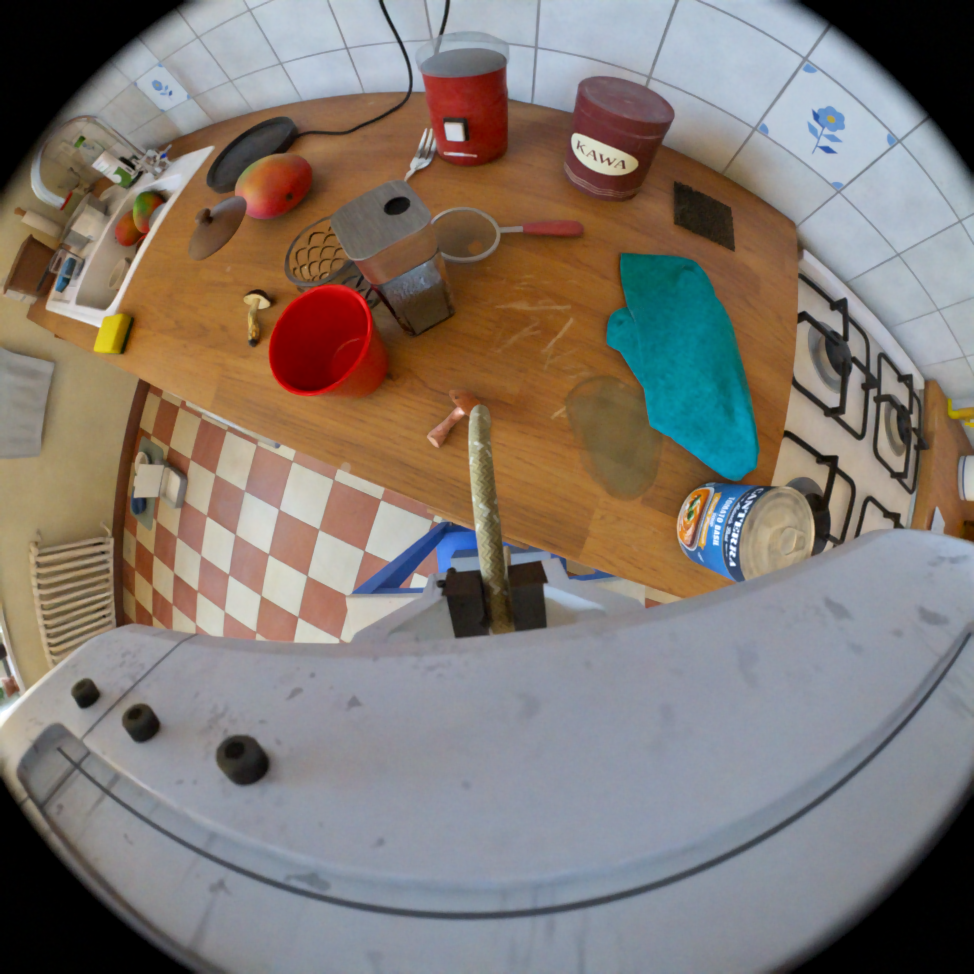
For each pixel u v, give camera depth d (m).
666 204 0.318
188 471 1.278
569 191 0.322
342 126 0.325
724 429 0.305
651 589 1.232
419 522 1.249
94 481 1.041
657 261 0.308
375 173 0.327
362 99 0.321
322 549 1.265
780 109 0.145
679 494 0.331
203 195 0.335
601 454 0.331
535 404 0.332
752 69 0.113
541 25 0.164
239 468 1.267
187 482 1.273
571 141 0.259
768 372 0.322
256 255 0.336
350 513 1.256
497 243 0.302
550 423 0.333
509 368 0.332
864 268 0.276
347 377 0.247
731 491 0.266
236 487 1.270
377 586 0.470
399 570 0.575
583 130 0.229
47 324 0.360
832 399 0.366
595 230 0.323
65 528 0.863
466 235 0.327
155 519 1.296
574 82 0.255
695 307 0.306
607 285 0.326
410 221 0.182
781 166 0.231
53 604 0.755
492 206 0.326
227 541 1.280
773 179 0.261
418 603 0.080
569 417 0.331
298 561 1.270
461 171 0.325
